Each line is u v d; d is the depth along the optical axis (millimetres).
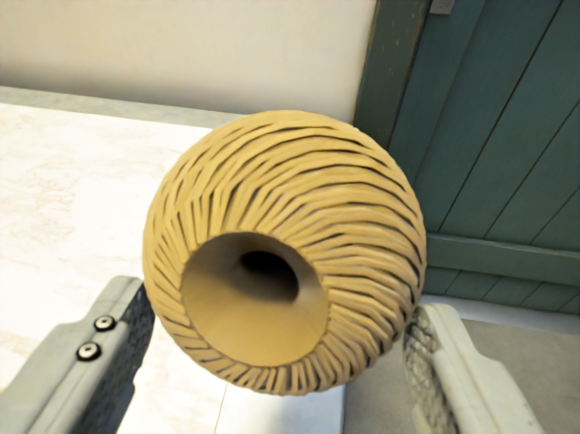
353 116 501
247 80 485
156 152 439
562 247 1019
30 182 400
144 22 448
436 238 1040
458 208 968
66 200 385
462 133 802
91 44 480
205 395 268
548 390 1102
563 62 665
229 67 475
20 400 74
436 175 898
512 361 1154
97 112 491
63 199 386
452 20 623
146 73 499
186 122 483
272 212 86
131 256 343
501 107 745
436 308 114
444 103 737
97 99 511
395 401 1068
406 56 418
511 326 1230
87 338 90
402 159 853
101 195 391
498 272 1111
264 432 256
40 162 421
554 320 1243
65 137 451
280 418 262
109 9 442
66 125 467
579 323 1239
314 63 454
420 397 112
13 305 308
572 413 1063
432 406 103
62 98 509
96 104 503
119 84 519
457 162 861
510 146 808
